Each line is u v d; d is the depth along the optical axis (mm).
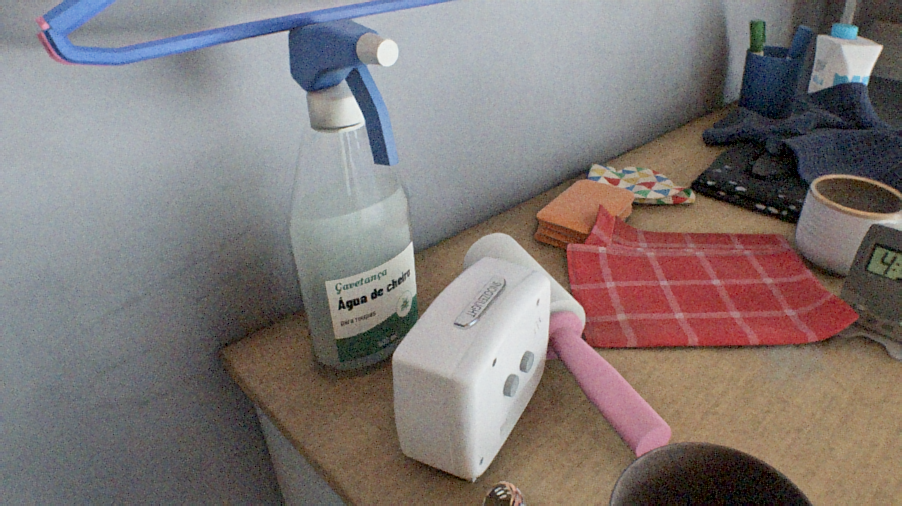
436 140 532
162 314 411
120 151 353
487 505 324
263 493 543
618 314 467
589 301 485
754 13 892
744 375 411
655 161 733
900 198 488
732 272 513
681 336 435
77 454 401
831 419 373
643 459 267
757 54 821
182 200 392
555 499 331
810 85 764
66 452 395
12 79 299
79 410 391
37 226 334
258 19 382
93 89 329
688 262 527
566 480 342
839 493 325
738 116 788
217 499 507
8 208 320
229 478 508
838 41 715
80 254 357
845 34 720
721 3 806
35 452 379
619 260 531
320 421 384
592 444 364
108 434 413
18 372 354
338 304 382
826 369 412
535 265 449
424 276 527
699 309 469
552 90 619
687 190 626
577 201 580
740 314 461
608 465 350
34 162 321
